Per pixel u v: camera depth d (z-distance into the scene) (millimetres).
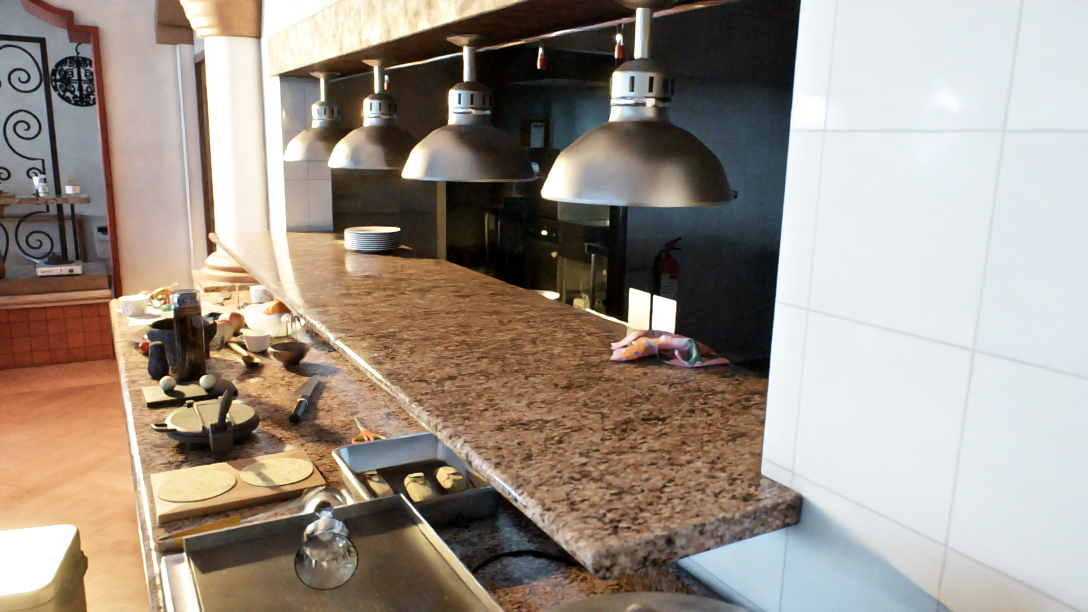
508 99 9221
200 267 5832
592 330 1734
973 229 730
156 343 2243
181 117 5703
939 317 767
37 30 7645
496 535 1398
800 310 920
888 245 810
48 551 1868
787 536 967
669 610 620
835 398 886
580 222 7063
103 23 5383
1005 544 729
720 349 5479
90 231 8187
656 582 1174
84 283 5449
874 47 806
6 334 5299
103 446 4065
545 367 1441
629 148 1218
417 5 1784
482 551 1343
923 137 767
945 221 754
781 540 977
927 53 756
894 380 817
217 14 3389
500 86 9370
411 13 1820
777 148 5381
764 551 1004
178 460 1686
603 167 1213
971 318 739
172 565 1110
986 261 722
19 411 4540
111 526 3244
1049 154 667
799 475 942
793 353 935
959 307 749
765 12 5104
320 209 3428
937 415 778
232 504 1469
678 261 5145
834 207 865
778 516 923
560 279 7143
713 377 1404
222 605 1008
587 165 1230
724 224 5278
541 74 6755
